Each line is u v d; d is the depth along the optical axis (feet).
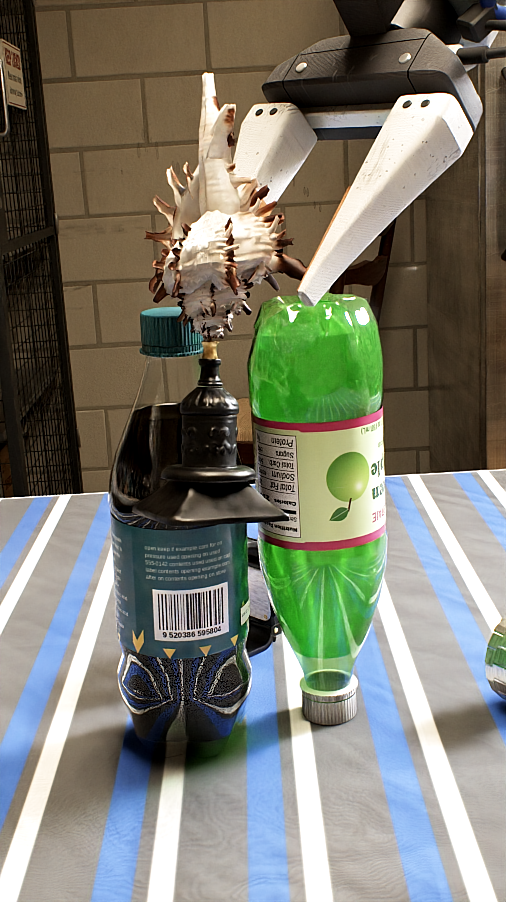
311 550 1.834
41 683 2.221
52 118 10.703
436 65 1.571
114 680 2.215
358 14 1.683
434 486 3.383
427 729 1.956
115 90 10.656
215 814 1.736
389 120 1.594
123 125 10.741
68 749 1.959
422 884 1.541
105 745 1.965
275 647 2.323
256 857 1.623
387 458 11.686
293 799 1.765
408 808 1.722
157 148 10.803
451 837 1.643
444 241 10.021
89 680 2.221
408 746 1.903
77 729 2.028
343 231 1.540
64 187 10.869
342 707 1.981
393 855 1.609
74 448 11.140
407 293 11.246
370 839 1.650
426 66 1.579
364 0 1.655
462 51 1.646
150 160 10.830
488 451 8.932
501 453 8.940
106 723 2.044
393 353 11.400
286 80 1.758
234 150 10.832
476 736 1.923
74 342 11.266
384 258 9.169
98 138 10.764
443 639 2.314
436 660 2.220
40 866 1.631
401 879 1.554
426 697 2.071
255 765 1.871
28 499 3.496
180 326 1.720
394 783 1.793
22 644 2.412
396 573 2.696
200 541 1.753
